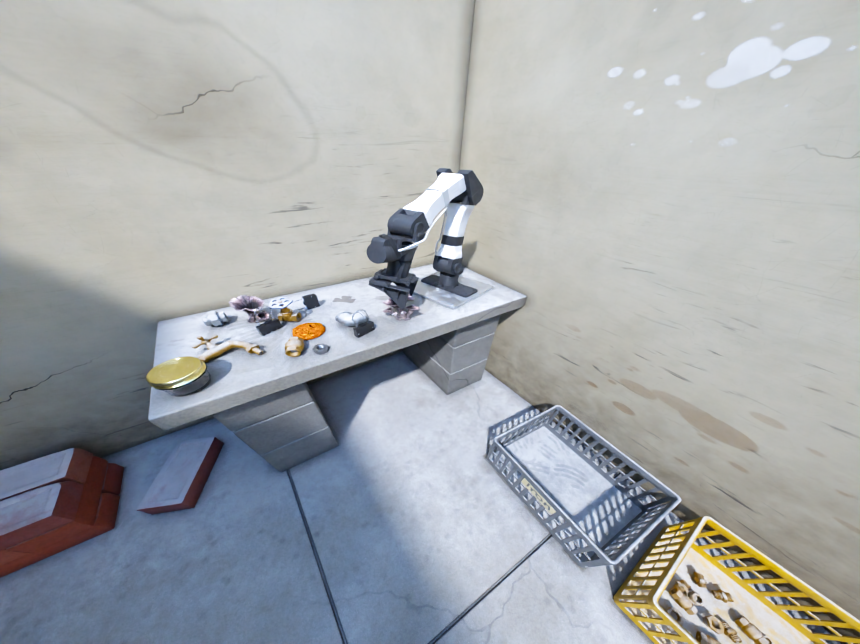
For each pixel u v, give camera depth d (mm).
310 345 715
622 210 633
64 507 715
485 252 1044
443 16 686
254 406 691
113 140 550
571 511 872
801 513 607
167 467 906
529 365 1119
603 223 676
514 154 784
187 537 802
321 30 597
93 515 780
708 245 543
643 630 656
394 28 654
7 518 674
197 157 625
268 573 739
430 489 923
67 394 802
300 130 687
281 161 707
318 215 837
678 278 604
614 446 946
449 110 835
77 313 695
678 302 622
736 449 655
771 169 445
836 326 460
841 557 584
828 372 489
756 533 699
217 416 651
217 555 769
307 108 667
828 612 647
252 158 675
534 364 1092
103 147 549
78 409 844
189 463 922
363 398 1240
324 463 991
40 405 784
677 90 489
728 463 682
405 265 695
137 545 785
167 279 745
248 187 707
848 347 460
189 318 811
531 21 618
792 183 435
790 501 614
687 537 690
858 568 570
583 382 935
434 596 707
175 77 539
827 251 436
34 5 427
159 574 734
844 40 357
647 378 753
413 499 897
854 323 445
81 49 470
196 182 651
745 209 485
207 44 533
